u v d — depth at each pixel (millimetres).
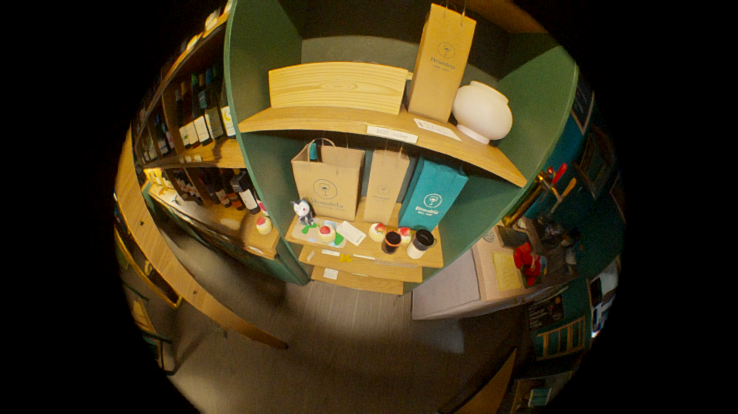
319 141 623
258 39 125
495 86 303
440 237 736
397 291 1134
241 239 563
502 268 474
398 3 140
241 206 641
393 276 843
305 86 274
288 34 194
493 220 381
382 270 859
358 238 683
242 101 216
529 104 185
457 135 307
